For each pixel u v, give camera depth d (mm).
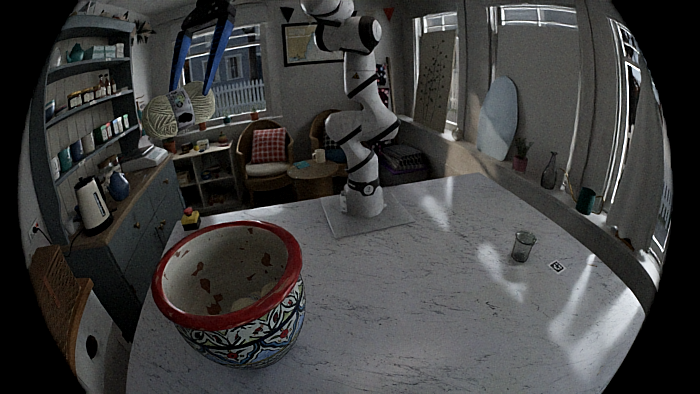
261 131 2645
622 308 425
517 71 1508
